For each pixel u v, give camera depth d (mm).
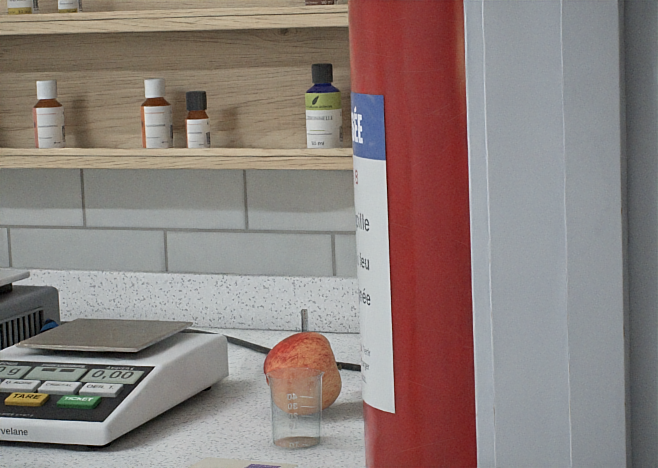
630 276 909
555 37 905
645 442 918
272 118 2041
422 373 1179
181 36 2067
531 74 912
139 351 1742
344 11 1907
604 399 911
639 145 897
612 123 889
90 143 2129
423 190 1160
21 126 2160
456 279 1162
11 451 1599
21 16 2047
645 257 904
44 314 1939
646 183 899
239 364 1906
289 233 2065
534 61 910
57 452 1590
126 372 1669
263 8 1940
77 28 2024
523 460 943
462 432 1176
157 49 2080
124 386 1645
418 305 1173
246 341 1986
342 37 1997
